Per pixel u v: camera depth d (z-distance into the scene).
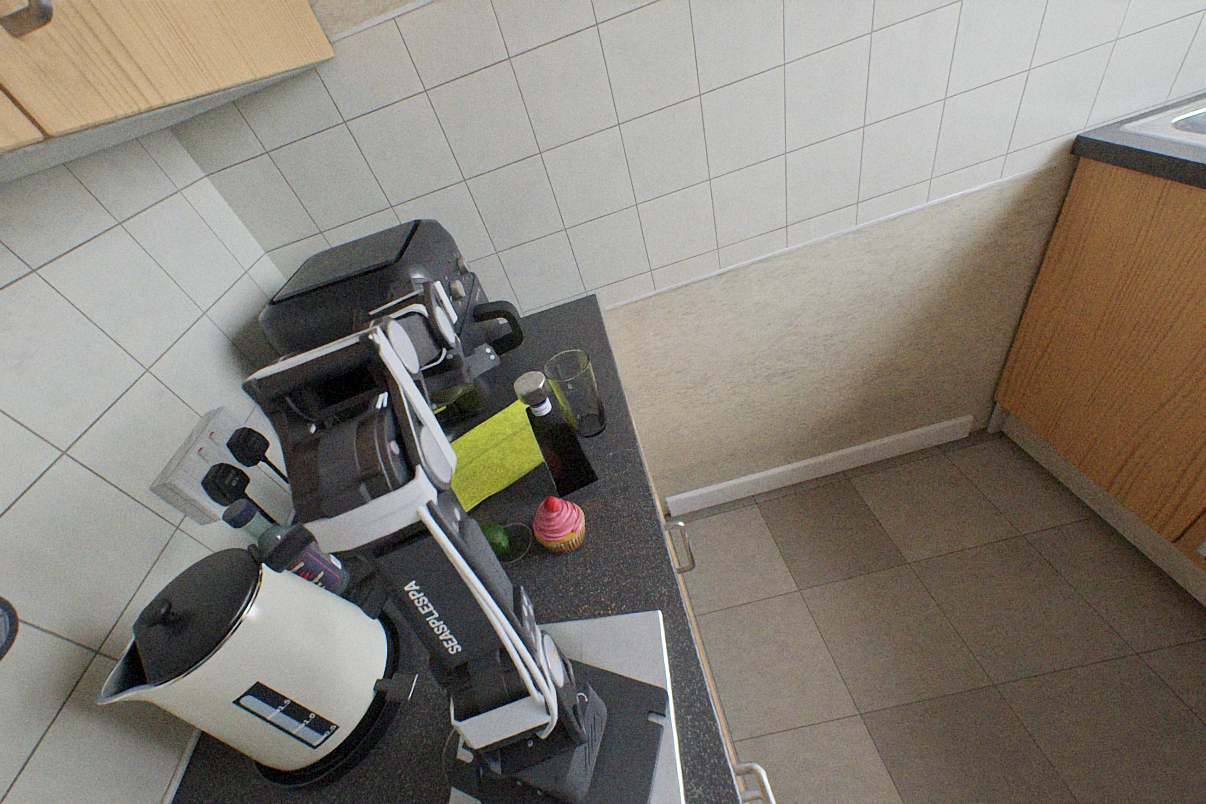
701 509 1.607
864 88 0.870
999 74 0.880
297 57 0.619
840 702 1.123
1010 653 1.098
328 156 0.845
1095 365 1.081
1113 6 0.831
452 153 0.864
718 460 1.483
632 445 0.693
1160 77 0.914
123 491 0.563
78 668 0.475
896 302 1.178
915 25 0.817
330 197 0.888
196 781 0.520
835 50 0.828
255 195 0.872
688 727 0.426
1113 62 0.888
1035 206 1.056
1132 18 0.846
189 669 0.373
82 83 0.315
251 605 0.406
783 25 0.797
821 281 1.117
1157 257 0.900
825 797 1.014
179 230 0.754
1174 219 0.857
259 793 0.492
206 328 0.748
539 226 0.964
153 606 0.394
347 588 0.654
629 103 0.844
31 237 0.549
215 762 0.529
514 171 0.894
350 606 0.526
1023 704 1.030
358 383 0.363
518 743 0.379
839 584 1.311
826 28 0.806
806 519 1.474
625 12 0.763
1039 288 1.161
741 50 0.813
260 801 0.486
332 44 0.749
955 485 1.417
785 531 1.466
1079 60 0.879
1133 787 0.903
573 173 0.908
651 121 0.866
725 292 1.108
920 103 0.896
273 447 0.809
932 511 1.381
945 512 1.369
